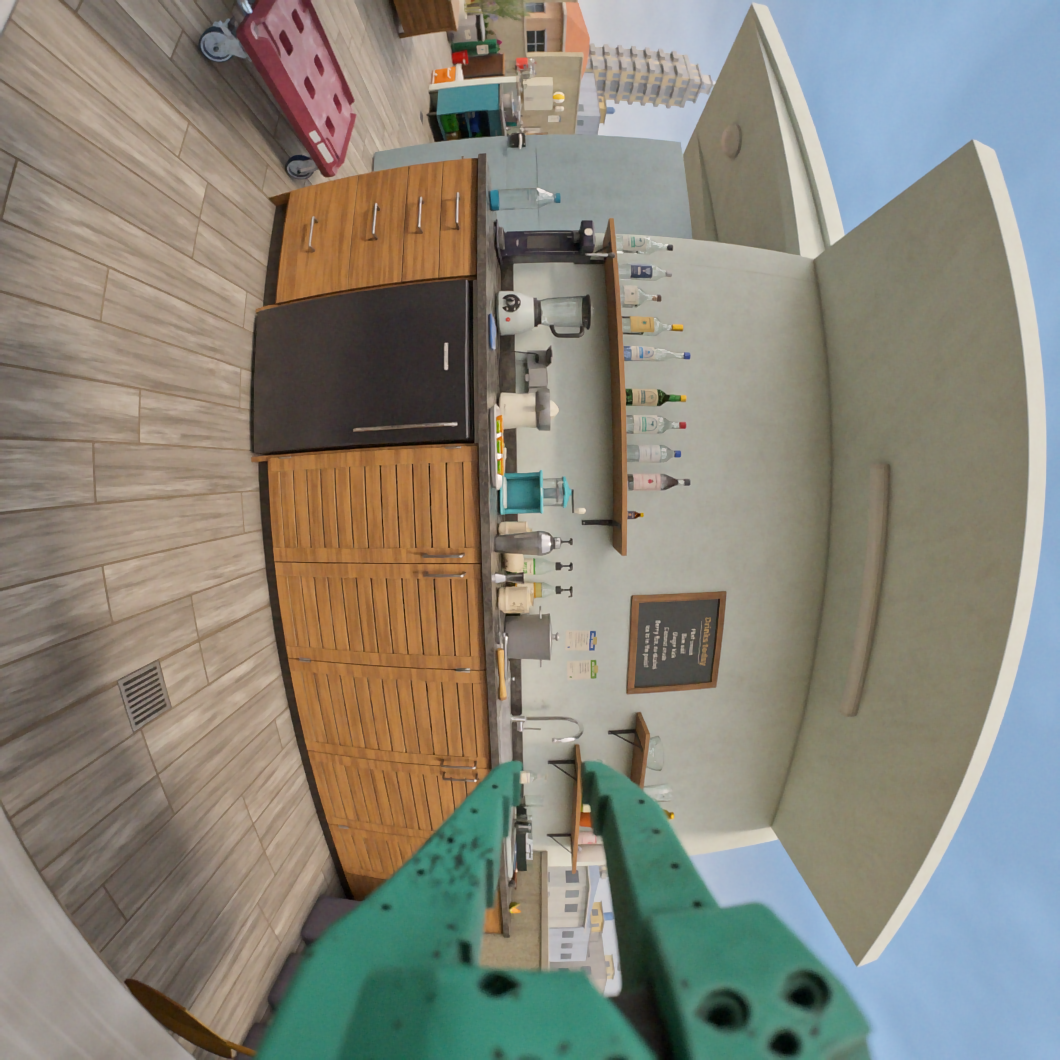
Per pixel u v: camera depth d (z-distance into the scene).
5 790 0.375
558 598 1.961
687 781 2.050
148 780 0.753
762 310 1.763
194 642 1.036
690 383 1.825
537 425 1.602
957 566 1.042
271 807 1.263
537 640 1.725
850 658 1.634
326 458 1.325
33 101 0.309
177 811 0.821
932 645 1.133
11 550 0.485
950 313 0.957
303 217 1.231
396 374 1.266
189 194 0.840
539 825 2.118
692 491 1.879
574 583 1.950
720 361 1.805
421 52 2.665
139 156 0.620
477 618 1.361
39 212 0.423
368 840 1.508
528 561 1.832
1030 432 0.725
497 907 1.524
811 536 1.873
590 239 1.468
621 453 1.673
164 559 0.941
